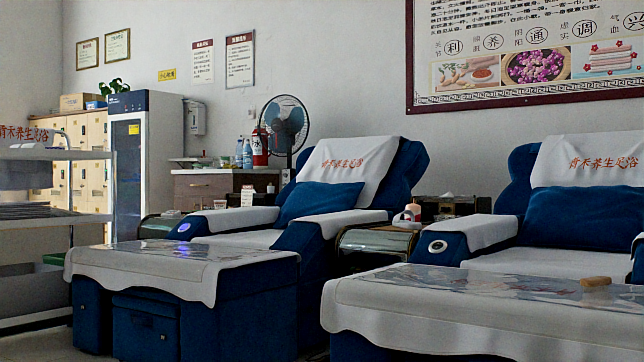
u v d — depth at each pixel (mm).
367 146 3269
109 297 2351
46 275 2417
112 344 2290
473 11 3404
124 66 5488
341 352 1610
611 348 1180
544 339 1261
